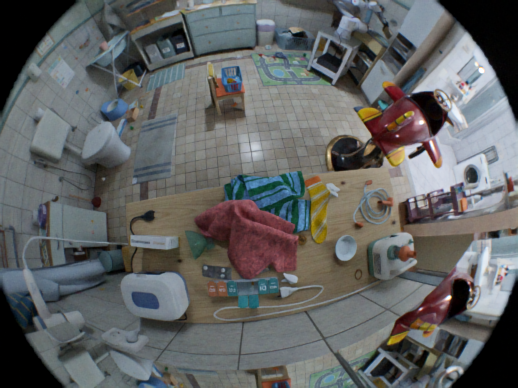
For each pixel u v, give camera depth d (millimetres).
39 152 443
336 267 458
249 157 1428
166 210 477
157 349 251
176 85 1599
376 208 494
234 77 1253
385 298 344
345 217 486
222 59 1700
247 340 325
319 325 339
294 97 1575
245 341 321
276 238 428
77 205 1043
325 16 1259
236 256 431
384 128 490
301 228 451
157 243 374
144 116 1510
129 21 756
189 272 446
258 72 1639
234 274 450
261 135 1471
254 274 438
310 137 1483
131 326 331
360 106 1545
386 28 665
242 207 403
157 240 375
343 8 759
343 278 451
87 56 659
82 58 594
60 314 122
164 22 923
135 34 895
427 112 714
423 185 1450
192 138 1455
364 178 513
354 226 482
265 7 1184
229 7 965
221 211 423
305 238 466
